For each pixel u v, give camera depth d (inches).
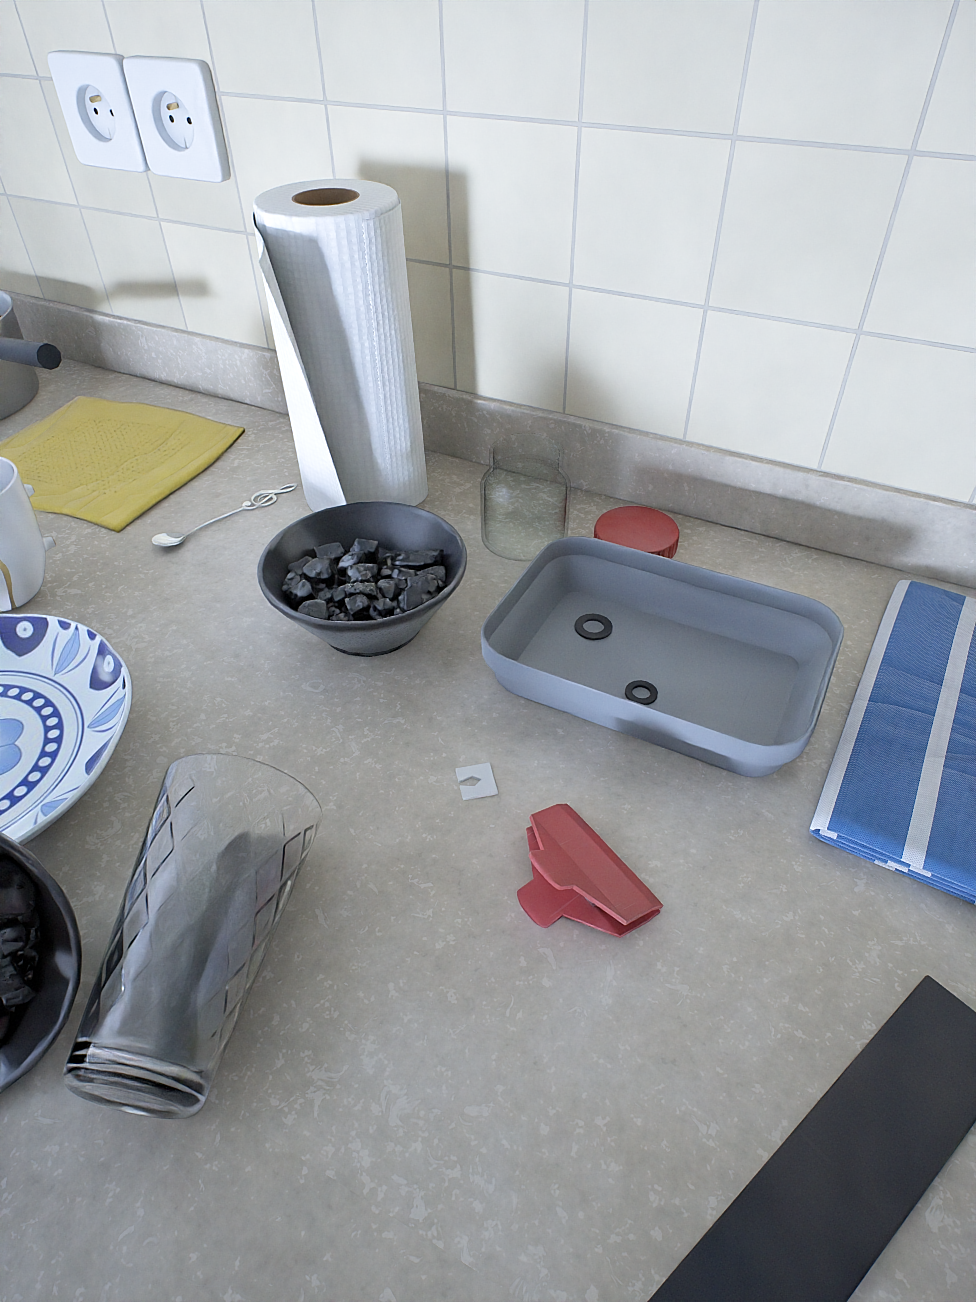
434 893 16.43
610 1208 12.46
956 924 15.75
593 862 16.22
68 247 32.04
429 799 18.13
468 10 20.49
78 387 33.74
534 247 23.38
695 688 20.28
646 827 17.49
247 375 31.29
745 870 16.69
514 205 22.92
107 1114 13.54
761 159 19.51
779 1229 12.09
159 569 24.50
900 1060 13.80
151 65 25.05
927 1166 12.65
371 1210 12.49
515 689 20.06
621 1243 12.14
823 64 17.90
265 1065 14.07
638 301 22.93
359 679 20.93
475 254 24.34
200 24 23.98
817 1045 14.16
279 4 22.57
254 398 31.87
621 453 25.77
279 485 27.87
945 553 22.90
